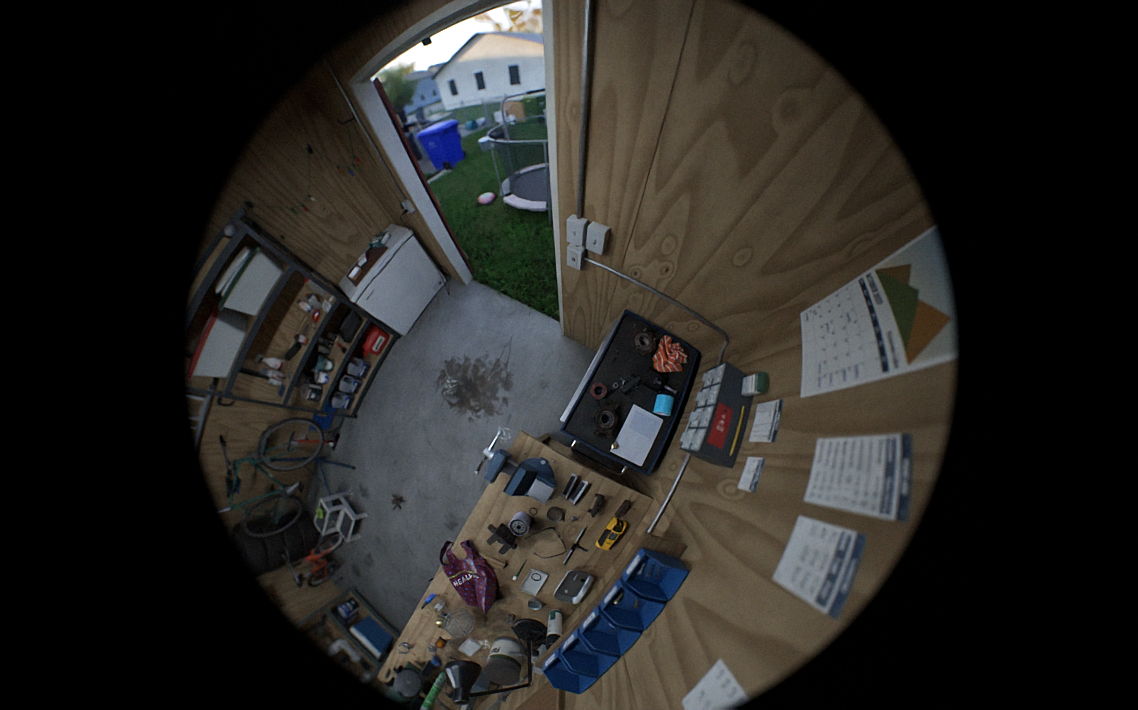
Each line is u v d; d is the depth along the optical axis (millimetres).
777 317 512
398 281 1511
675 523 514
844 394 203
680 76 179
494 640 432
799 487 219
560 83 278
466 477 1510
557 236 866
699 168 349
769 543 204
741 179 306
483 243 2240
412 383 1763
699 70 151
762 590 147
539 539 672
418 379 1778
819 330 311
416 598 973
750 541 246
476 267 2140
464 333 1940
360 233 1220
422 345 1895
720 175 332
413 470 1487
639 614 308
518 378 1808
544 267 2205
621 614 303
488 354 1874
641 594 300
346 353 1310
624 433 881
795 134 148
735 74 125
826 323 291
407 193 984
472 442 1616
